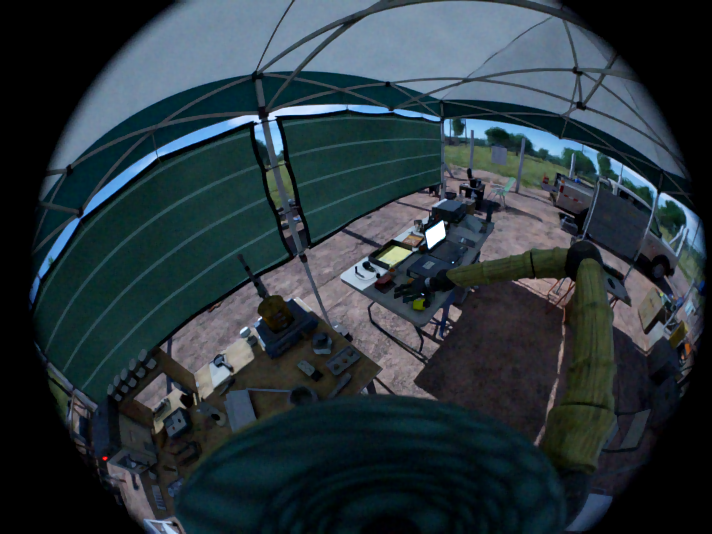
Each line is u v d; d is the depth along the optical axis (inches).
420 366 62.34
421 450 3.22
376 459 3.27
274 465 2.87
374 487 3.19
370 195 58.81
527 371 50.81
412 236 72.15
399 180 66.63
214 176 26.54
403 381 58.94
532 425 35.42
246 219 35.31
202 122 19.79
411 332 73.96
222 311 93.33
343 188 50.48
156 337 24.83
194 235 27.83
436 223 62.15
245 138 27.37
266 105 27.09
